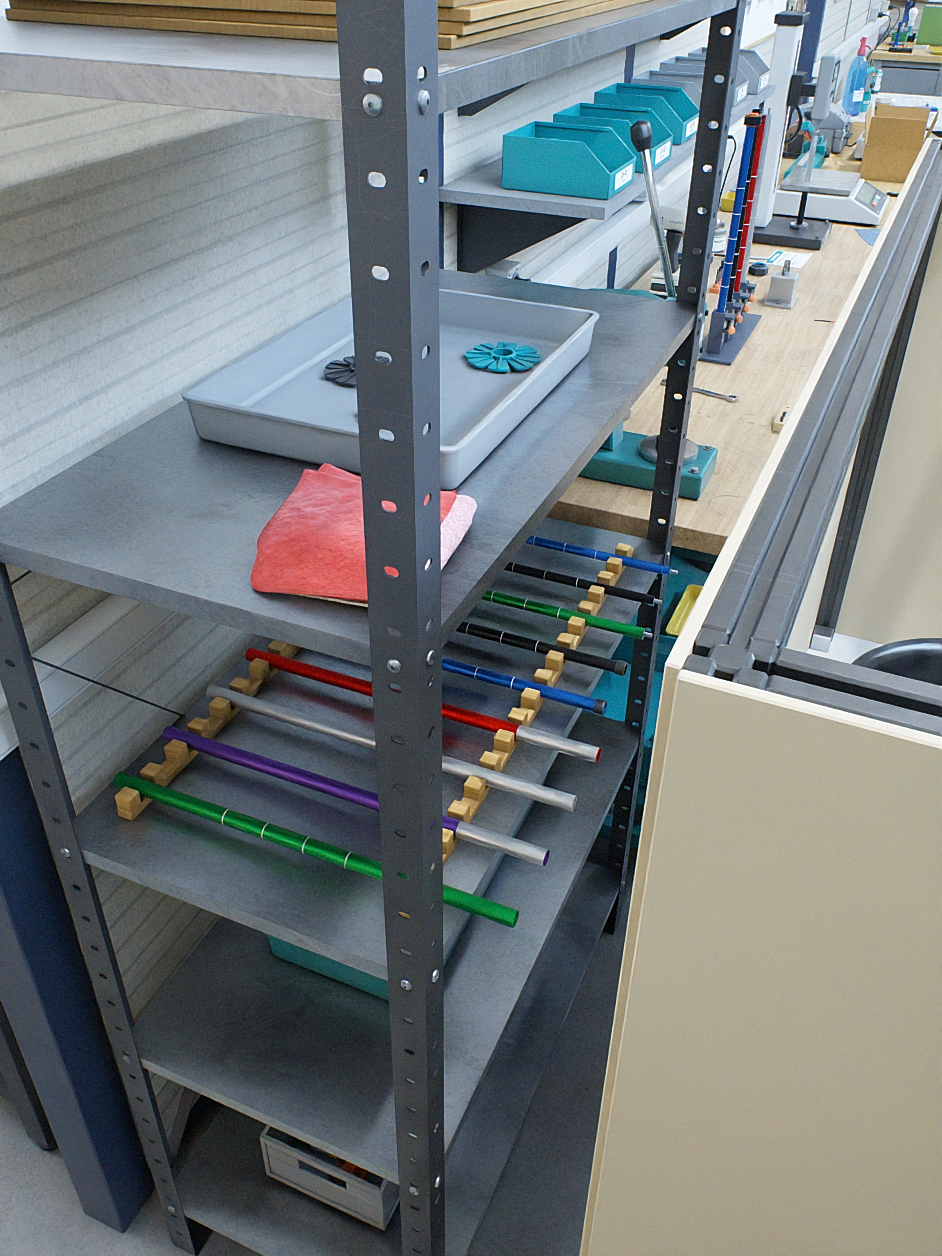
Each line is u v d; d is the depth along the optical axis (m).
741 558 0.446
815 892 0.403
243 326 1.376
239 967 1.456
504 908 1.028
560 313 1.286
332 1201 1.545
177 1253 1.638
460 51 0.677
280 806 1.181
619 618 1.495
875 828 0.376
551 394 1.188
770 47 4.199
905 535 1.498
